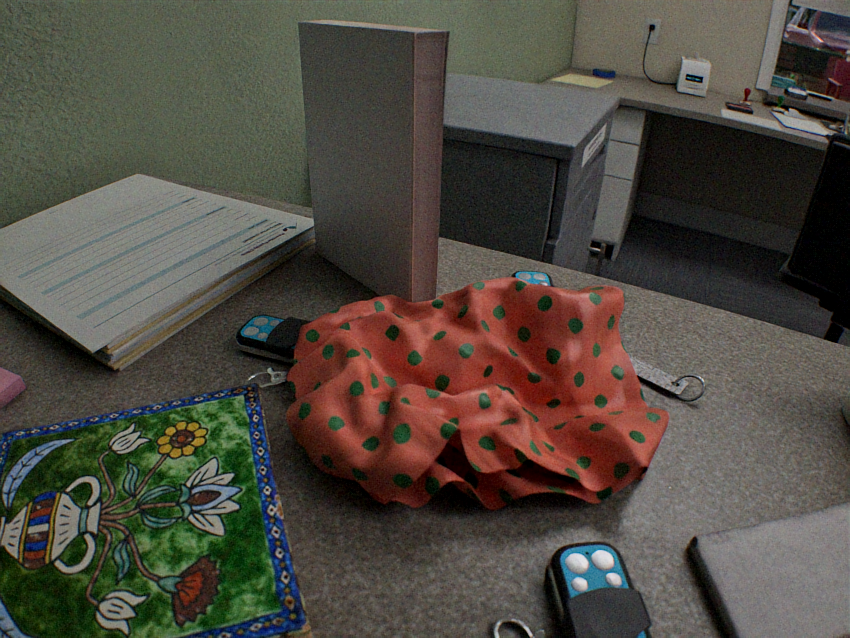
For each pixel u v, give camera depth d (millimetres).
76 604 187
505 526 241
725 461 270
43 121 509
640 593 197
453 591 214
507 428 253
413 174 324
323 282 420
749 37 2147
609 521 242
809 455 270
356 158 361
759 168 2432
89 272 386
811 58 6390
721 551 214
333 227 422
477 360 293
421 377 294
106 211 486
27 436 260
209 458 256
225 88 731
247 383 316
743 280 2291
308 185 980
